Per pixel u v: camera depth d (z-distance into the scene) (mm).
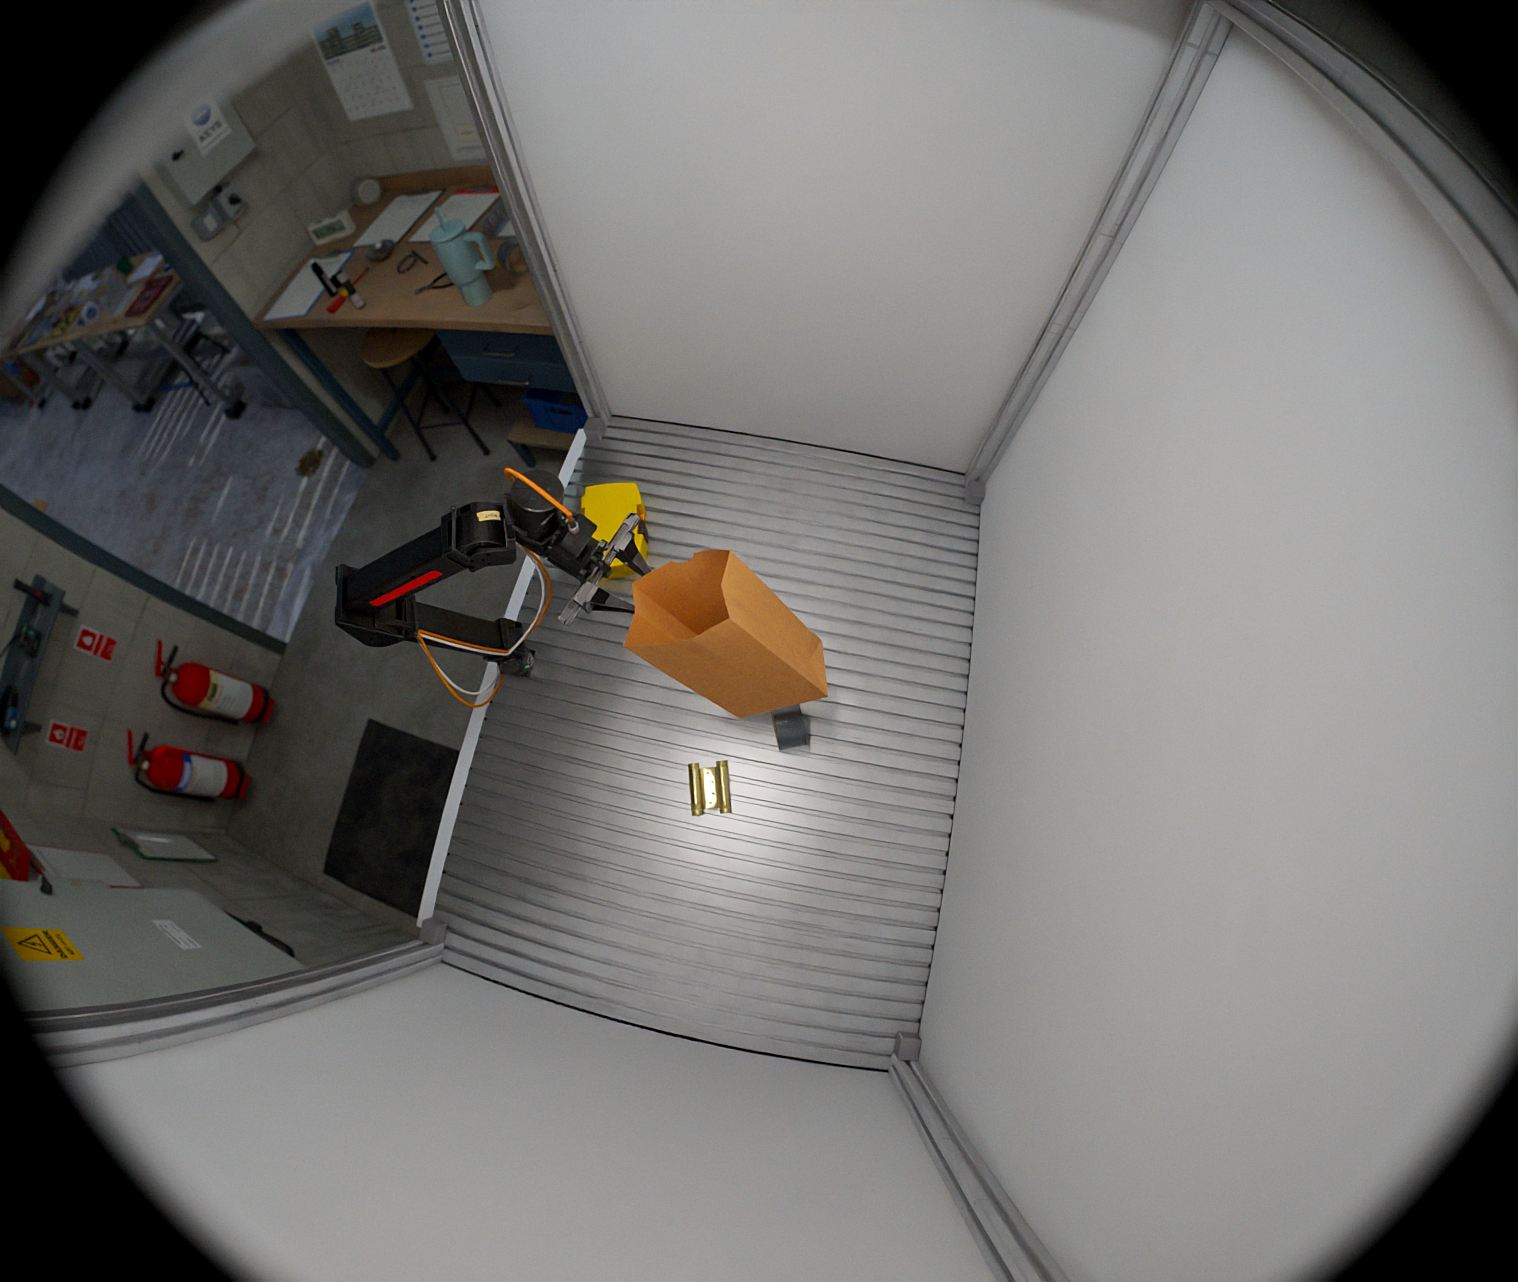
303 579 1963
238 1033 397
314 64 1016
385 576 645
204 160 872
